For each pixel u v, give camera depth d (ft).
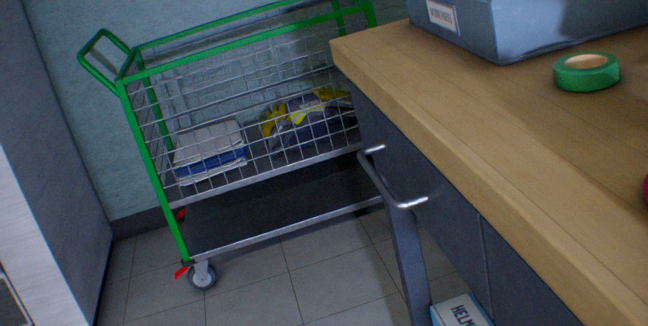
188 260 6.501
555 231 1.138
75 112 7.678
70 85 7.537
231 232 6.777
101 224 7.901
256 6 7.676
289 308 6.109
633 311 0.885
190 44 7.682
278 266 6.873
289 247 7.189
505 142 1.536
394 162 2.422
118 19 7.370
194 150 6.701
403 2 8.036
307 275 6.569
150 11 7.420
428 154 1.829
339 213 6.664
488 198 1.407
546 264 1.168
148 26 7.484
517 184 1.335
